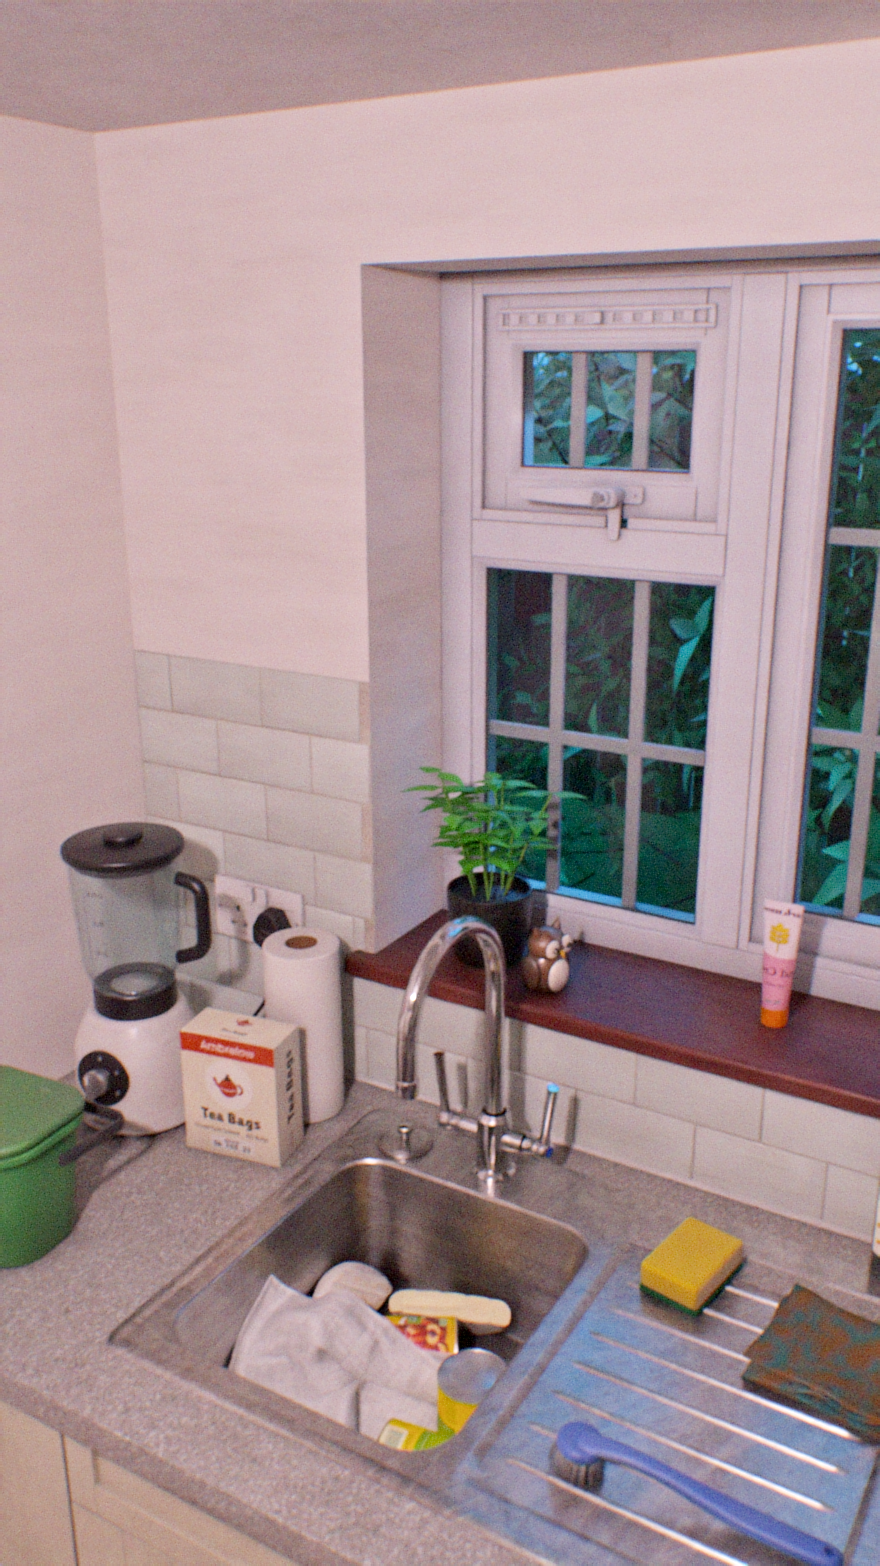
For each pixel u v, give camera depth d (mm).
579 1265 1441
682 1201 1498
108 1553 1321
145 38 1107
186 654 1714
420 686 1681
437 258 1380
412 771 1697
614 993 1579
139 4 1002
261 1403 1206
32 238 1509
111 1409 1203
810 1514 1096
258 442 1562
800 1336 1271
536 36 1106
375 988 1700
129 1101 1599
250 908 1762
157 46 1136
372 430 1498
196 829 1788
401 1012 1307
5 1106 1397
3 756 1593
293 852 1708
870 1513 1089
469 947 1632
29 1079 1449
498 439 1600
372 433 1499
